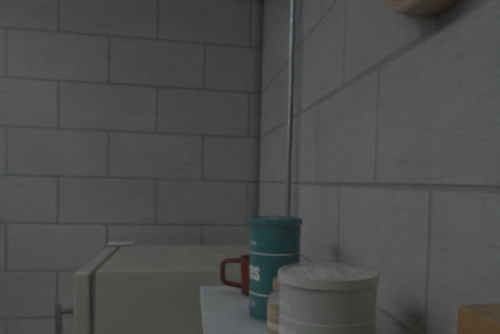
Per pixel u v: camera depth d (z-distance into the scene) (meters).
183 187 2.234
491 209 0.520
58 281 2.155
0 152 2.086
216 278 1.574
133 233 2.204
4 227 2.104
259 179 2.289
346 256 0.998
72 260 2.162
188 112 2.222
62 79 2.116
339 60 1.069
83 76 2.131
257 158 2.290
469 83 0.565
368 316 0.612
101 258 1.756
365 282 0.600
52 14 2.096
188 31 2.203
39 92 2.102
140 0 2.159
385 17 0.816
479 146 0.543
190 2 2.198
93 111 2.146
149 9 2.168
